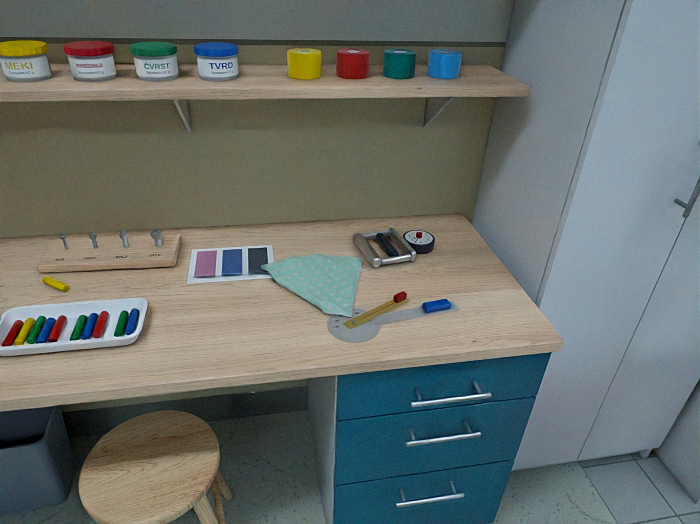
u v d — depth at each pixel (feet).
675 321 4.267
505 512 4.960
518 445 3.986
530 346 3.324
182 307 3.501
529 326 3.472
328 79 3.490
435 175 4.641
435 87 3.428
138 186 4.184
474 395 3.341
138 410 5.534
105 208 4.234
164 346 3.165
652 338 4.334
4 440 4.889
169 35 3.626
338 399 3.309
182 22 3.596
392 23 3.860
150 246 4.002
